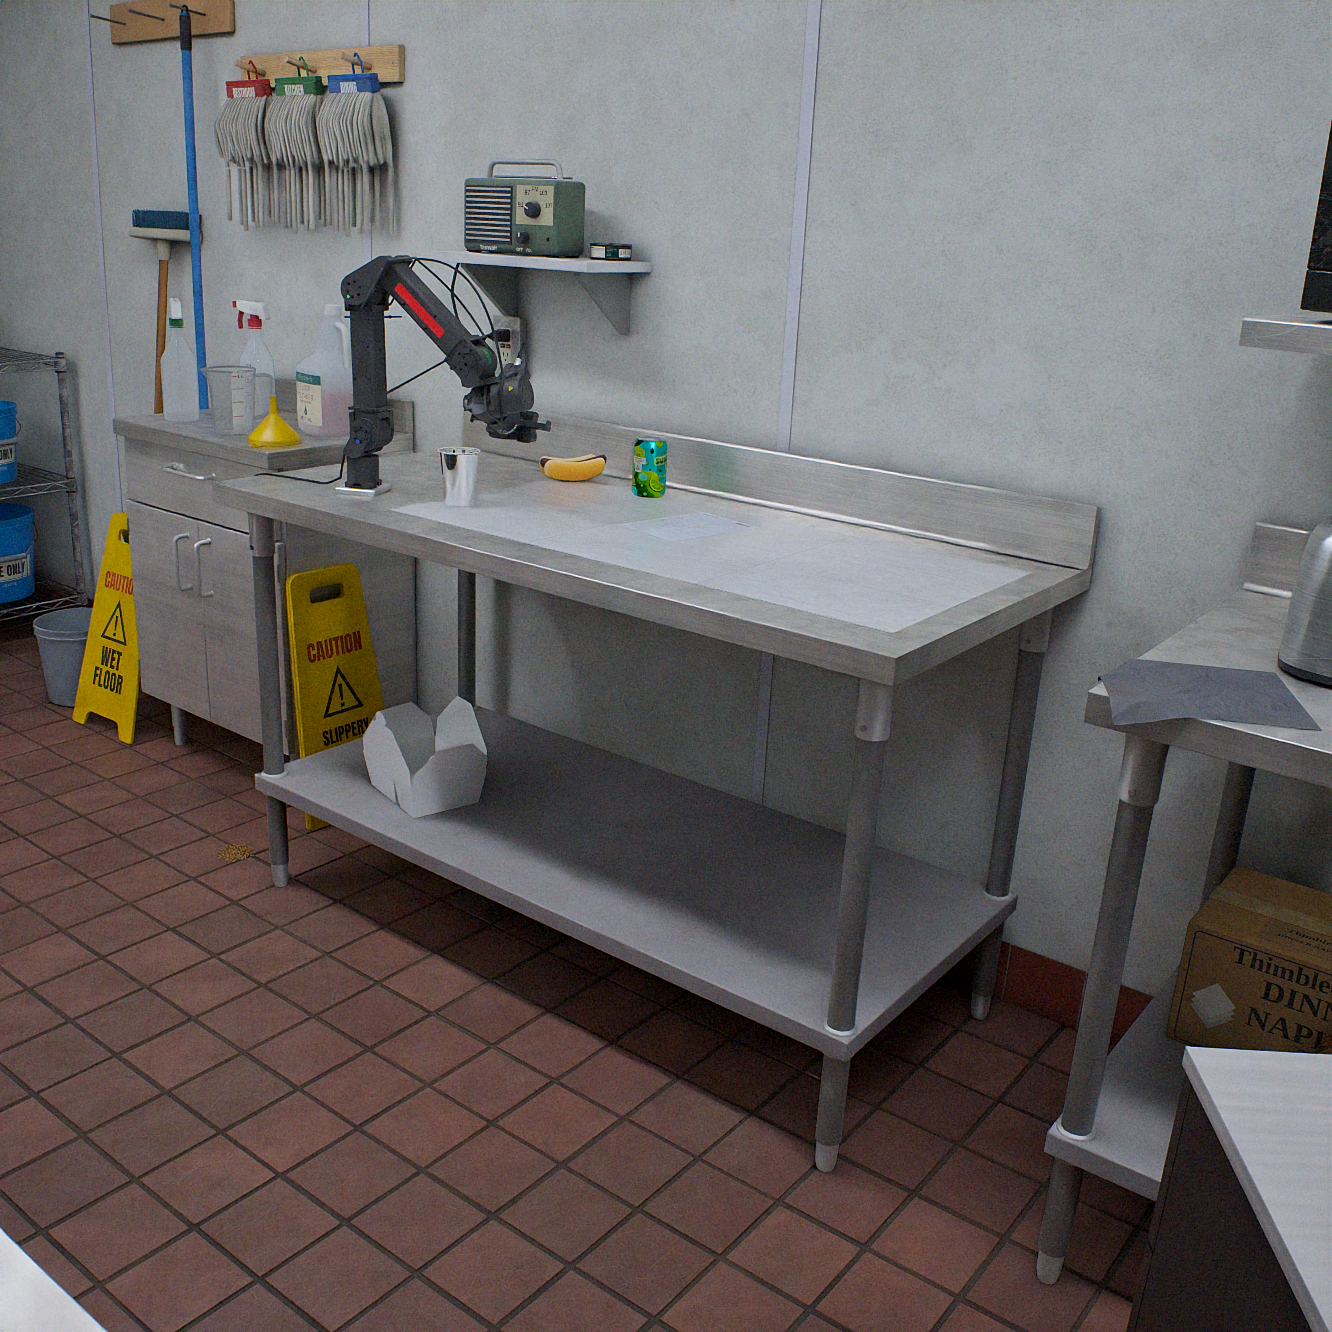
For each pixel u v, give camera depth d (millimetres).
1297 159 1913
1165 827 2278
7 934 2599
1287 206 1936
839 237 2401
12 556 4099
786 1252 1897
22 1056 2231
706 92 2500
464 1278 1819
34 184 4022
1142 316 2105
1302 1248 734
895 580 2082
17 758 3412
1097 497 2220
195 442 3045
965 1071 2335
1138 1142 1763
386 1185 1988
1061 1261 1841
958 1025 2473
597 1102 2207
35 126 3949
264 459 2897
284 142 3117
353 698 3162
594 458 2737
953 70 2199
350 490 2494
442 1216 1932
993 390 2289
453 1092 2212
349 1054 2295
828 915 2321
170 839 3028
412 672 3396
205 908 2742
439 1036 2361
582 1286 1817
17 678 3973
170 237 3528
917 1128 2179
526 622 3124
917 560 2215
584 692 3060
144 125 3607
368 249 3162
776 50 2390
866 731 1819
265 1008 2413
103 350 3983
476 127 2870
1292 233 1941
